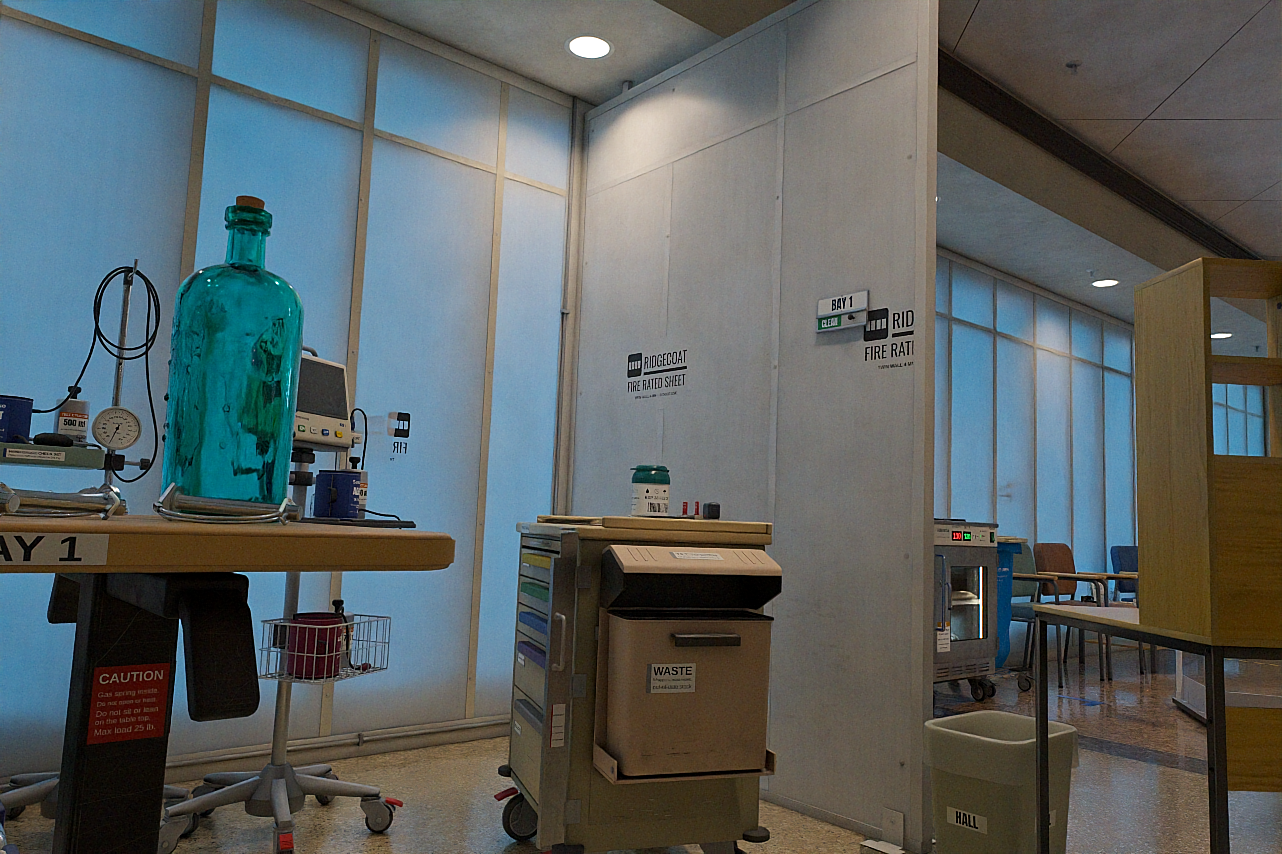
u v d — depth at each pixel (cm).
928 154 275.1
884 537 273.4
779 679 298.8
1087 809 304.1
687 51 370.2
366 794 253.7
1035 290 691.0
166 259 300.7
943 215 547.7
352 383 339.2
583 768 202.0
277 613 317.8
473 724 362.9
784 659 298.0
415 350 356.9
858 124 295.9
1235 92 498.8
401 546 51.2
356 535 49.7
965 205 529.9
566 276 404.1
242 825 256.5
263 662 314.0
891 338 278.2
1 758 265.7
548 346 398.0
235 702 46.9
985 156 487.5
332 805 276.7
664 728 191.0
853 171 295.7
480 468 372.5
